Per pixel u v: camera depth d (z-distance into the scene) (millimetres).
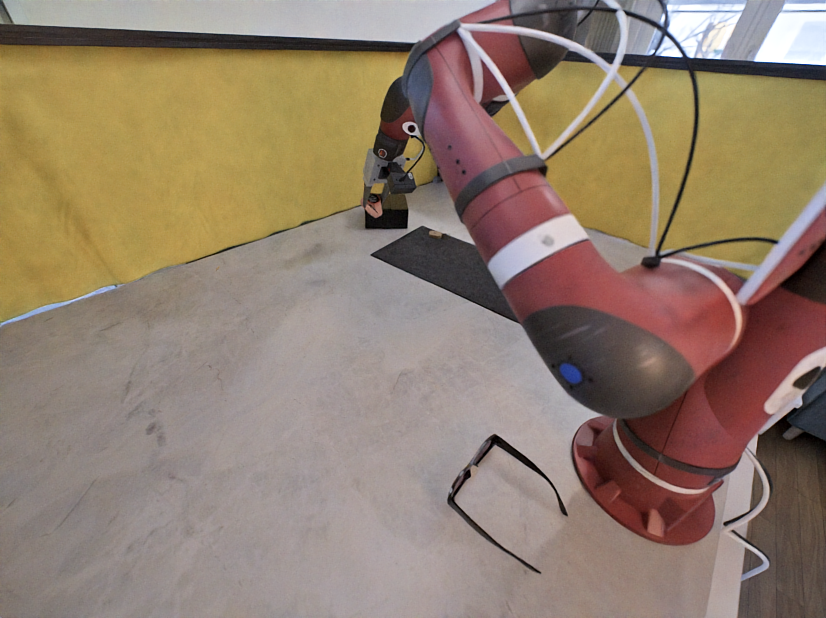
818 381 1464
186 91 861
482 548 484
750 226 1040
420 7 2011
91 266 886
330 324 846
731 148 996
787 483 1427
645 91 1081
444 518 512
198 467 557
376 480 552
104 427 606
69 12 1054
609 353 308
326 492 535
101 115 771
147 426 611
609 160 1216
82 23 1082
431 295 960
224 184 1023
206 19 1305
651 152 364
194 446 585
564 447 611
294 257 1092
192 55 836
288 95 1049
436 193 1603
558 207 350
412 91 430
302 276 1009
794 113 889
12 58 649
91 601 423
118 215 876
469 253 1151
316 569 457
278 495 528
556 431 636
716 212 1072
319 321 853
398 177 891
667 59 983
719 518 528
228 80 918
